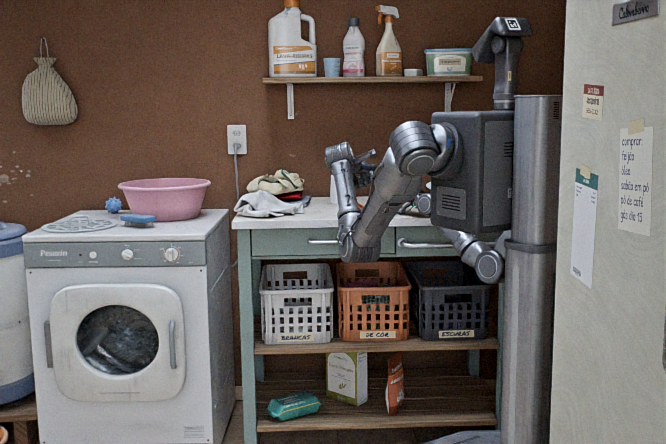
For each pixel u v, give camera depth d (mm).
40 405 2518
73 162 2973
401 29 2945
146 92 2941
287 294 2580
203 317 2470
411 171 1773
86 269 2441
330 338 2634
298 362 3153
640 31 1025
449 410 2725
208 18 2905
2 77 2907
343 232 2115
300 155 3009
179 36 2911
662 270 973
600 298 1183
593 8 1191
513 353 1783
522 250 1722
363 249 2077
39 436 2537
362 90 2977
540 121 1673
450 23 2950
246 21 2913
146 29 2901
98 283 2449
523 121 1704
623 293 1096
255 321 2884
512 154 1791
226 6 2901
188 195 2655
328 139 3004
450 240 2343
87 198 2999
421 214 2549
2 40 2884
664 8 955
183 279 2448
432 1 2933
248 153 2998
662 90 965
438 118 1843
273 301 2582
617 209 1112
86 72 2918
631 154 1059
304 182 3028
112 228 2538
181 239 2422
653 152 993
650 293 1009
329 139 3004
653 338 1002
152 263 2435
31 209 2996
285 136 2994
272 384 2992
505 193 1797
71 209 3004
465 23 2952
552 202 1719
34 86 2856
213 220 2684
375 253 2094
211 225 2580
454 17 2947
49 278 2445
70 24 2886
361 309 2798
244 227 2456
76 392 2472
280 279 2979
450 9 2941
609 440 1157
